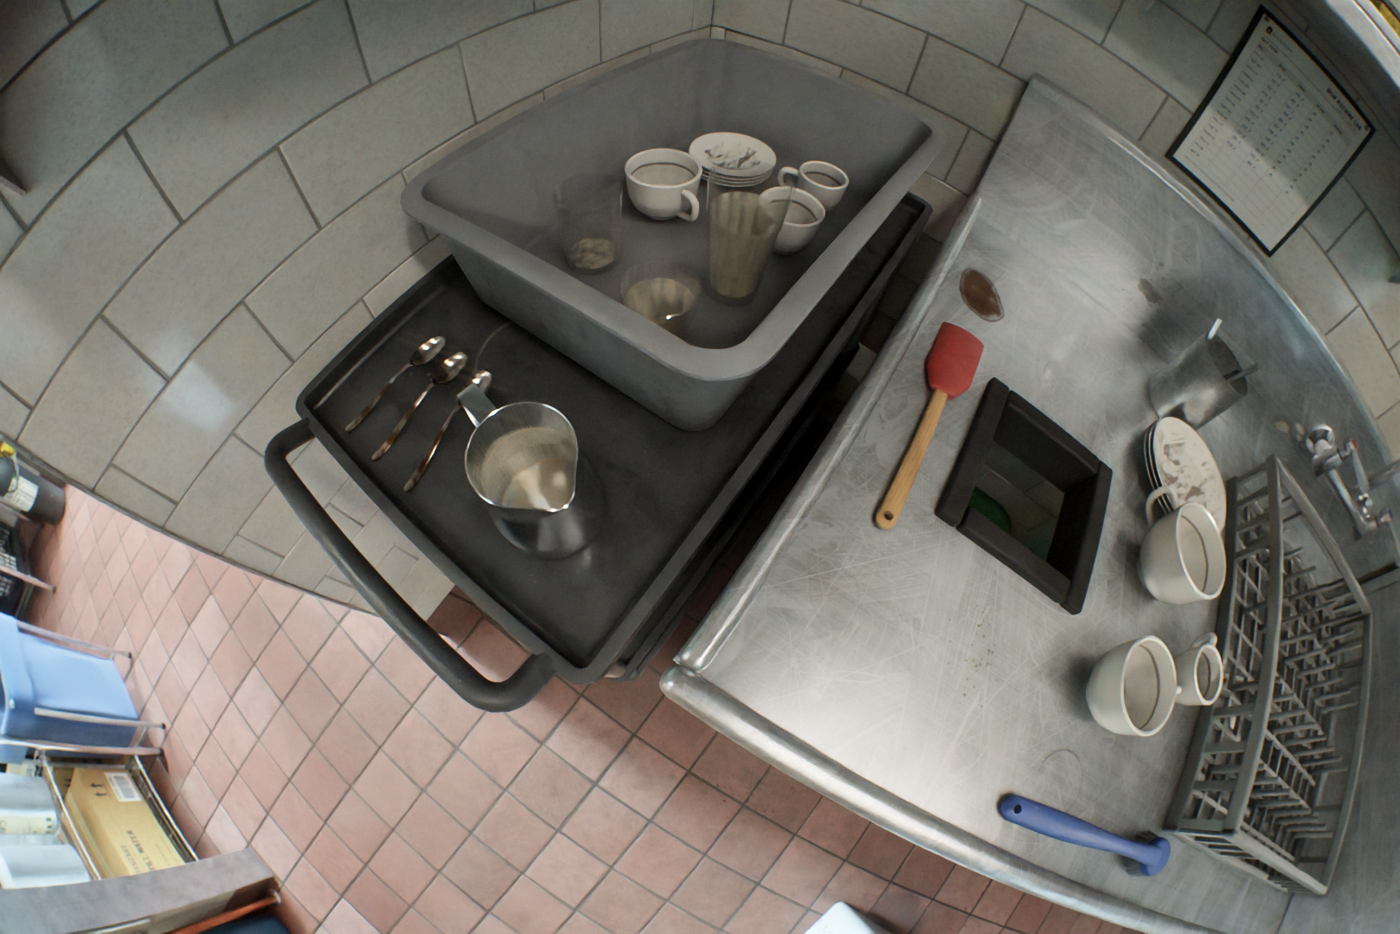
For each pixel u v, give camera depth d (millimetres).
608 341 379
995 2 365
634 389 433
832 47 545
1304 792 255
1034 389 485
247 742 904
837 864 955
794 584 379
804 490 374
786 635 362
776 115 598
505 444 367
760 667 351
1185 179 365
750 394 476
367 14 246
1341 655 354
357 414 436
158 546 1077
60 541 972
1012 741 332
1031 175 509
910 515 410
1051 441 451
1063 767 320
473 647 1118
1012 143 492
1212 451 488
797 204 540
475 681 312
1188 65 258
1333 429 344
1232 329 425
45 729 387
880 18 471
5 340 106
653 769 1038
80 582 939
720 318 508
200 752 850
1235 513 425
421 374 460
